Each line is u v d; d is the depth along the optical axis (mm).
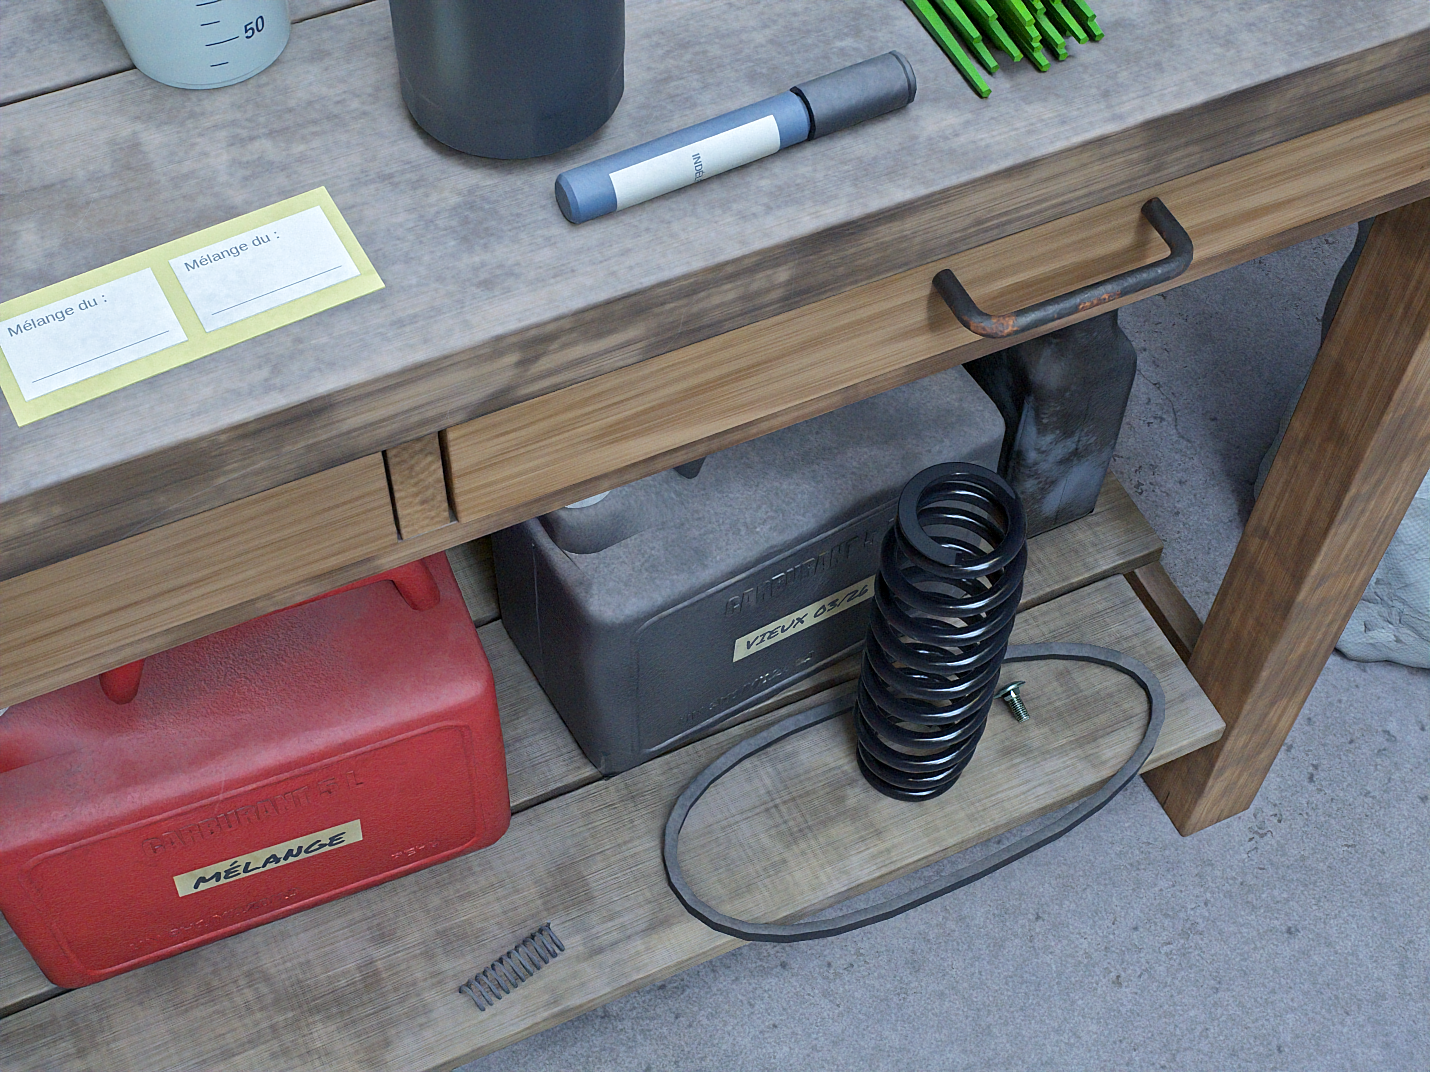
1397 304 1024
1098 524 1443
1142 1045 1390
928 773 1287
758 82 698
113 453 601
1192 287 1790
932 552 1088
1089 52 711
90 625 721
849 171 675
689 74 700
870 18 719
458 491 756
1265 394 1722
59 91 688
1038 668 1373
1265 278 1798
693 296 660
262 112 684
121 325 628
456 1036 1216
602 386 744
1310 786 1508
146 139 676
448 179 668
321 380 619
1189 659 1373
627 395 756
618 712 1242
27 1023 1213
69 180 664
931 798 1309
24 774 1087
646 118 687
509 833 1293
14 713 1077
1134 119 693
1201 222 837
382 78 695
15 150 672
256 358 623
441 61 632
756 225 660
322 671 1130
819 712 1337
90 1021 1215
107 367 618
